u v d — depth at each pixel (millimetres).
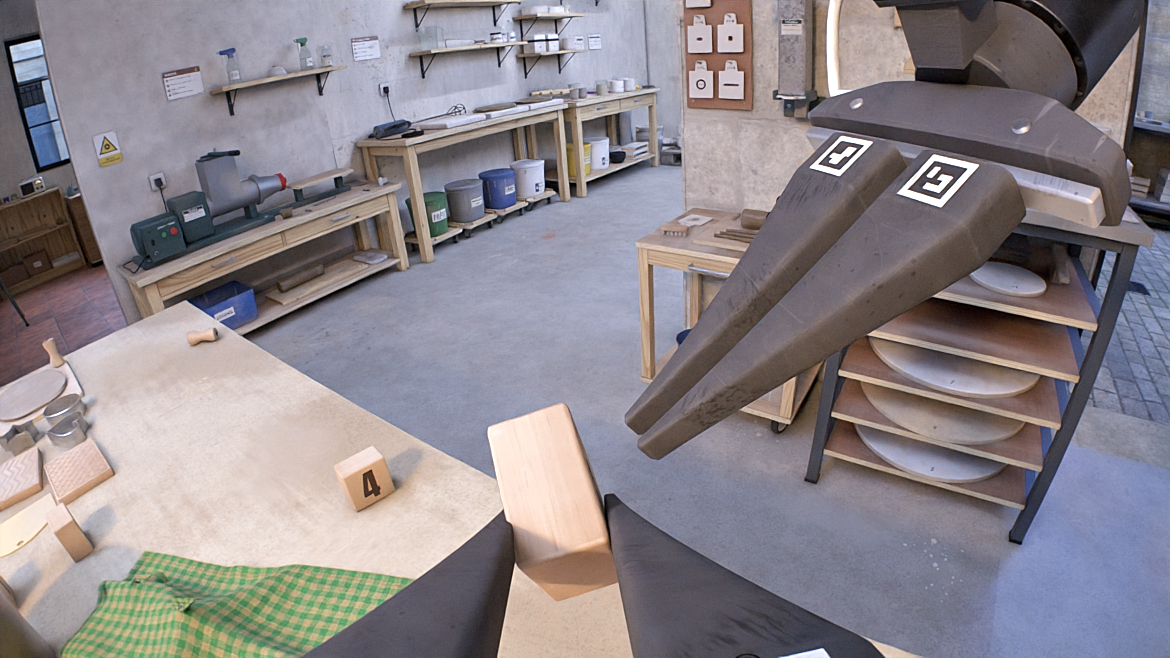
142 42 2213
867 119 182
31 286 4190
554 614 435
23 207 4132
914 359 1370
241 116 2772
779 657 74
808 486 1562
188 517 541
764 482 1601
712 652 78
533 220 4187
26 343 2968
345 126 3351
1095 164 102
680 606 95
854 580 1242
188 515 544
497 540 142
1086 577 1080
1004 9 141
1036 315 1037
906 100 171
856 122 189
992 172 127
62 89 1956
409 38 3567
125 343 978
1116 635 916
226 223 2734
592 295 2891
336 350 2559
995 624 1043
